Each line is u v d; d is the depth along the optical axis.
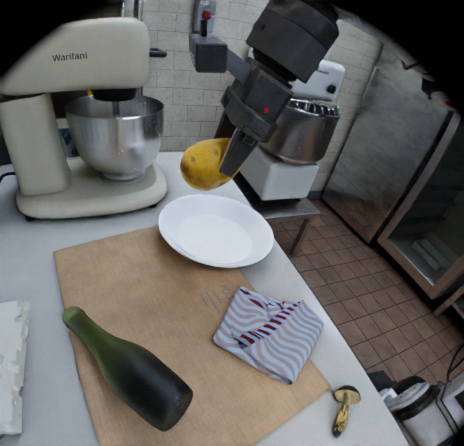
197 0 1.092
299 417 0.313
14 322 0.324
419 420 0.559
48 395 0.288
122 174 0.529
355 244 2.131
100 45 0.354
